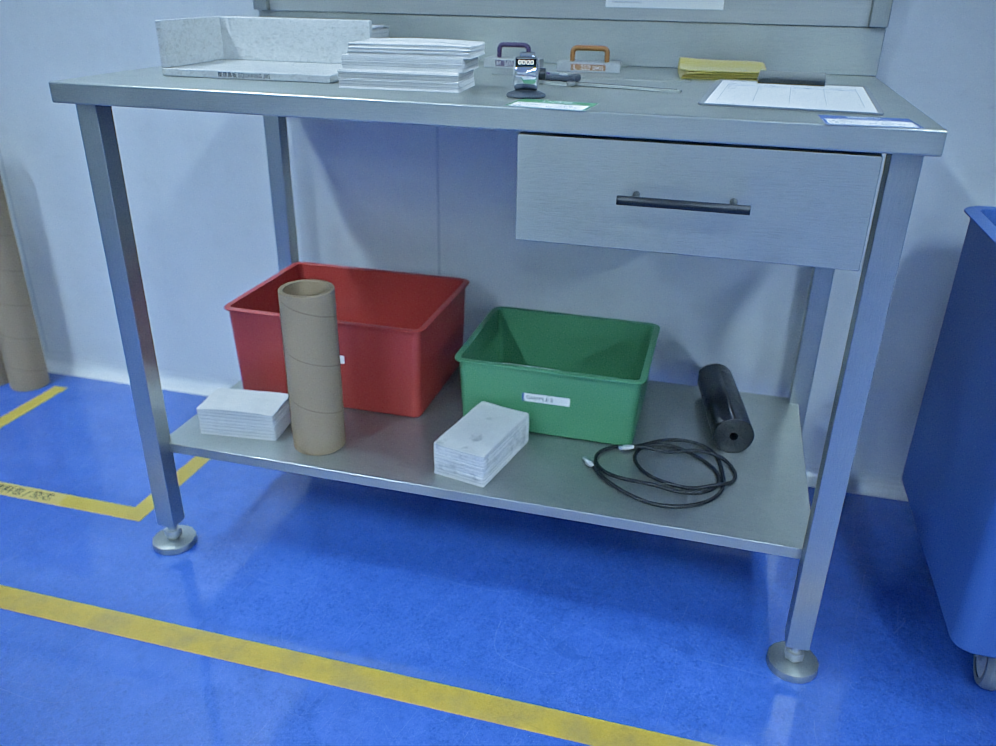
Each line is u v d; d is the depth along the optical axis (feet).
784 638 4.587
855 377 3.617
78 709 4.067
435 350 5.383
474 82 4.191
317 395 4.702
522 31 5.188
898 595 4.926
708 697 4.199
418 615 4.705
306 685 4.228
